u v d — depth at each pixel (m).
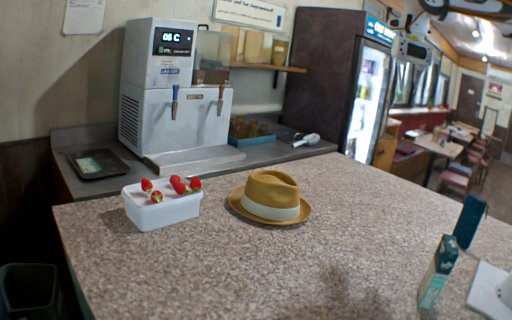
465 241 0.872
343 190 1.292
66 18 1.148
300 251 0.842
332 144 2.025
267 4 1.965
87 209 0.861
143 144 1.304
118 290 0.582
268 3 1.968
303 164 1.542
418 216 1.115
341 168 1.558
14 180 1.172
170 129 1.379
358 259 0.823
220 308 0.598
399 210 1.156
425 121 5.325
